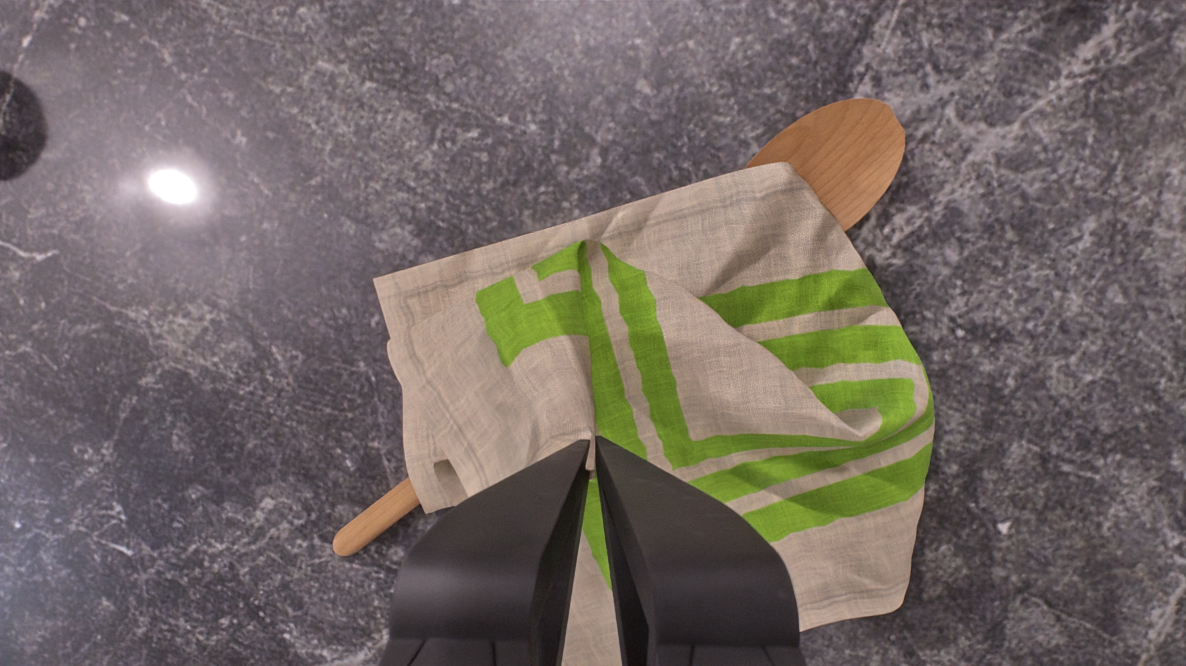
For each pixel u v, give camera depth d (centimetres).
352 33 20.8
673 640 6.5
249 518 23.5
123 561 24.2
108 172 22.0
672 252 19.9
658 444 21.3
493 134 20.9
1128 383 20.7
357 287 22.0
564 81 20.5
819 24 19.8
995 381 21.0
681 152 20.6
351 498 23.1
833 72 19.9
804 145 19.6
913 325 20.9
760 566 6.8
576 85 20.5
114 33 21.3
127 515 23.9
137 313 22.7
